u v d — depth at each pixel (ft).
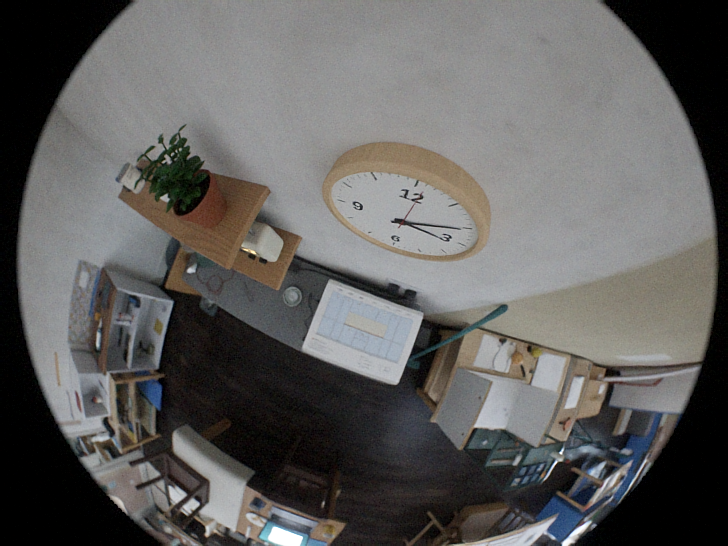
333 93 0.562
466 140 0.571
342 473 4.386
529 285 1.324
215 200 1.161
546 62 0.211
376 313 2.849
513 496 3.518
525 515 2.751
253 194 1.392
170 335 5.337
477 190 0.714
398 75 0.440
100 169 2.089
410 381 5.359
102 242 2.844
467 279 1.729
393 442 4.785
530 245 0.909
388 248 1.427
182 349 5.248
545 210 0.654
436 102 0.485
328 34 0.346
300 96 0.598
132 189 1.330
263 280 2.210
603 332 1.452
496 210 0.815
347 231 1.728
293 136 0.831
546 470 2.028
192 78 0.494
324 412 5.041
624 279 0.623
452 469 4.379
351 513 3.743
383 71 0.440
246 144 0.969
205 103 0.665
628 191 0.307
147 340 4.878
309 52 0.412
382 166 0.694
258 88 0.576
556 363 3.548
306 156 0.955
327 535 1.759
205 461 2.317
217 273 3.427
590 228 0.565
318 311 2.837
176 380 4.876
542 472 1.978
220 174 1.455
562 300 1.281
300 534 1.732
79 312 1.947
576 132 0.317
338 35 0.346
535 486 3.510
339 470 4.422
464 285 1.904
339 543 2.974
